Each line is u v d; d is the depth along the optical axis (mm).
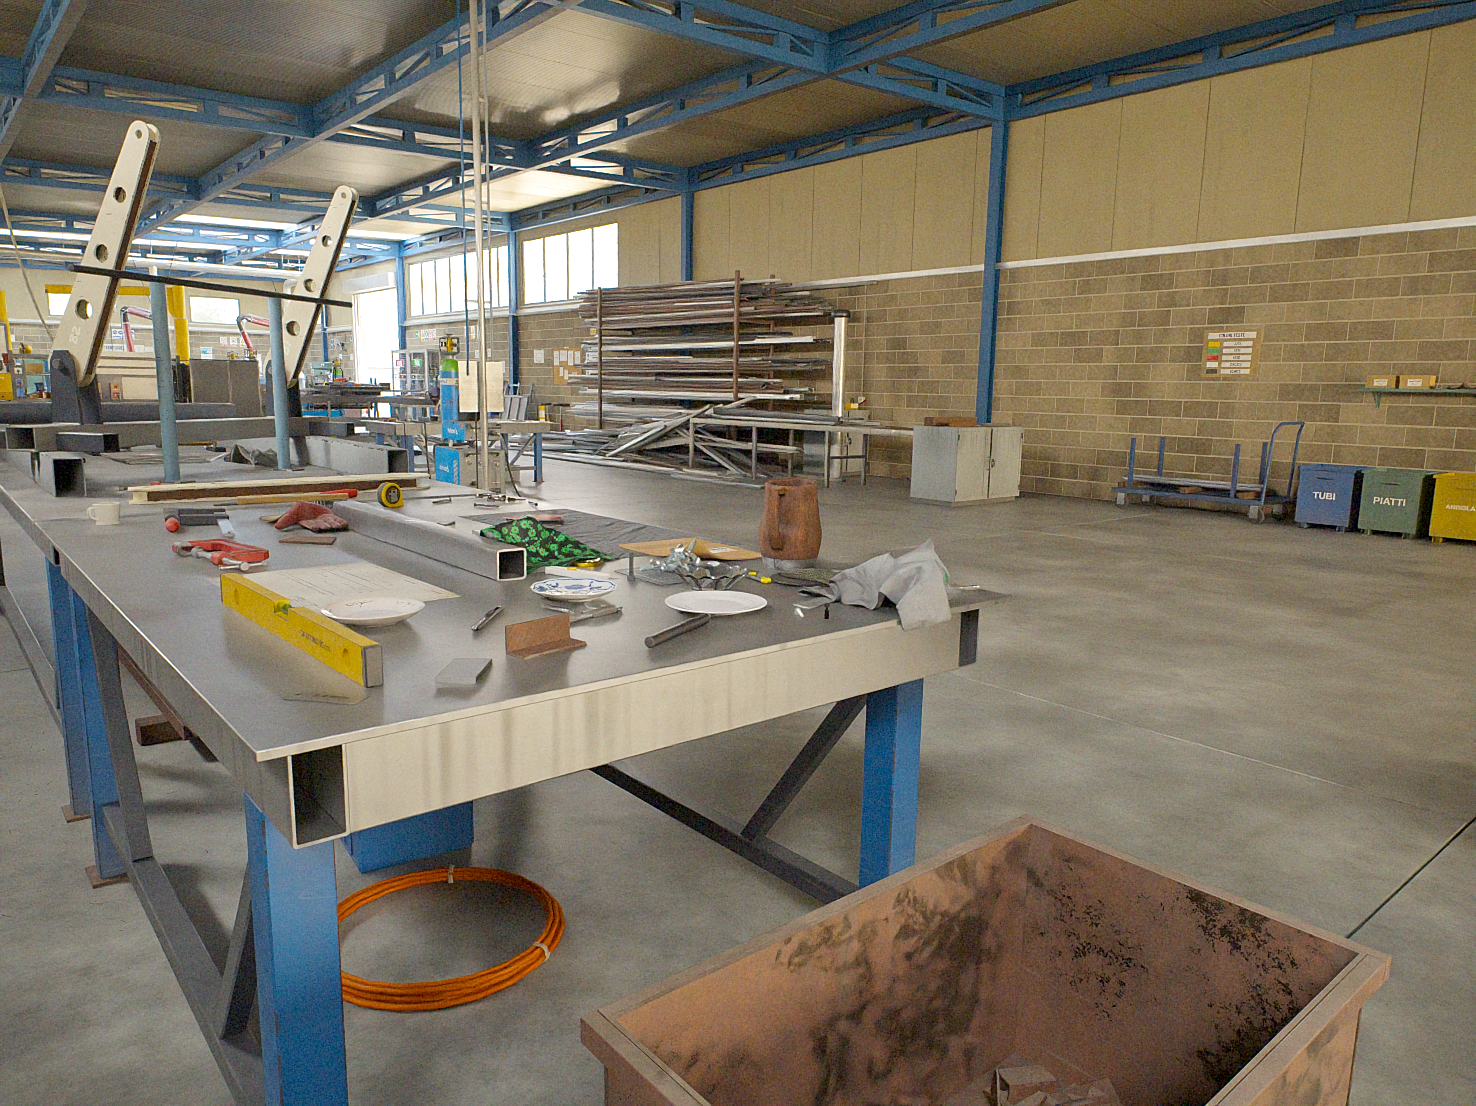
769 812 2230
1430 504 9023
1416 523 8848
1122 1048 1416
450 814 2633
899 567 1646
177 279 3405
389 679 1221
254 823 1174
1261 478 10279
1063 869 1463
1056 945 1485
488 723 1184
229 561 1891
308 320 4160
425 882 2453
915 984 1361
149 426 3544
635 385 17444
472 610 1598
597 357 18813
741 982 1134
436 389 16624
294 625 1356
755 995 1153
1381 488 9020
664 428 15097
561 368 21028
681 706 1376
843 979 1256
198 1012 1666
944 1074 1441
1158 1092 1379
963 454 10707
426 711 1105
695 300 15905
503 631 1467
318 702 1129
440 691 1177
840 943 1242
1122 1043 1415
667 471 14106
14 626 4117
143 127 3065
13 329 29573
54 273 30052
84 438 3165
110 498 2966
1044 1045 1519
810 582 1844
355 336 29921
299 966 1198
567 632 1419
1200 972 1316
